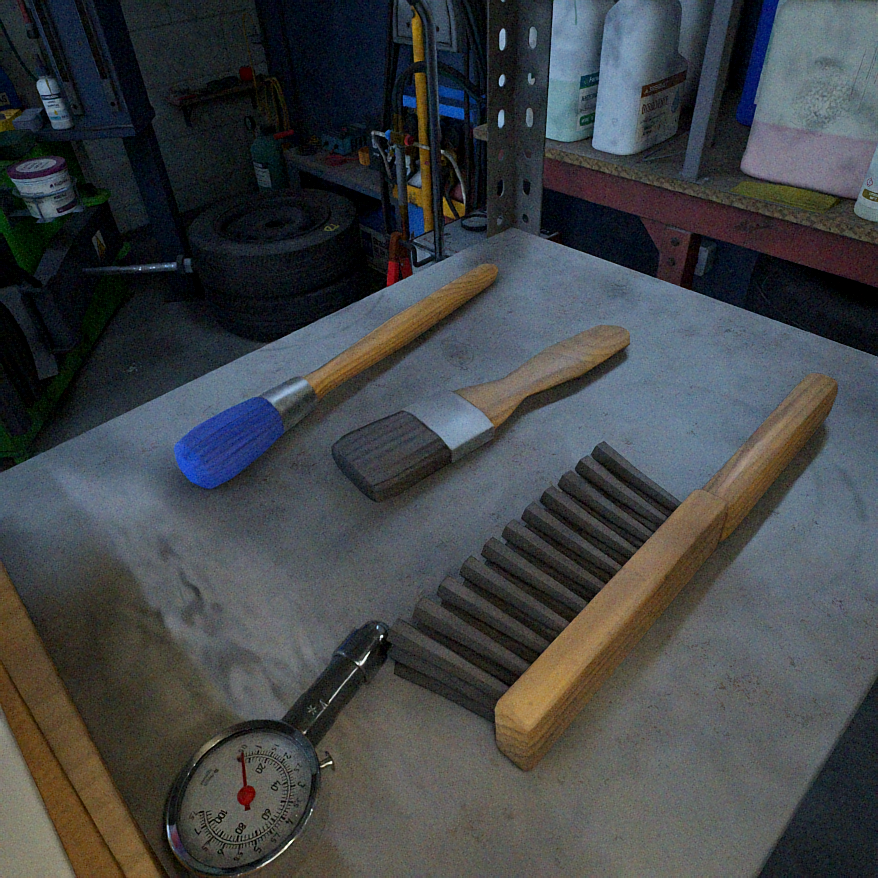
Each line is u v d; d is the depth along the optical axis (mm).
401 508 366
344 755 266
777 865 969
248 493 381
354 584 329
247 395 452
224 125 2926
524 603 279
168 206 2164
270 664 297
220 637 310
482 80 1509
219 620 317
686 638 297
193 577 337
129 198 2788
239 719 278
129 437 424
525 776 256
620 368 454
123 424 434
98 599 330
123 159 2704
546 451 395
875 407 410
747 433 398
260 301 2021
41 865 206
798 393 376
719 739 263
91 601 329
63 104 1803
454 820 246
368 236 2394
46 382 1766
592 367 440
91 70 1739
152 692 291
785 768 253
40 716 256
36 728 246
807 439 377
